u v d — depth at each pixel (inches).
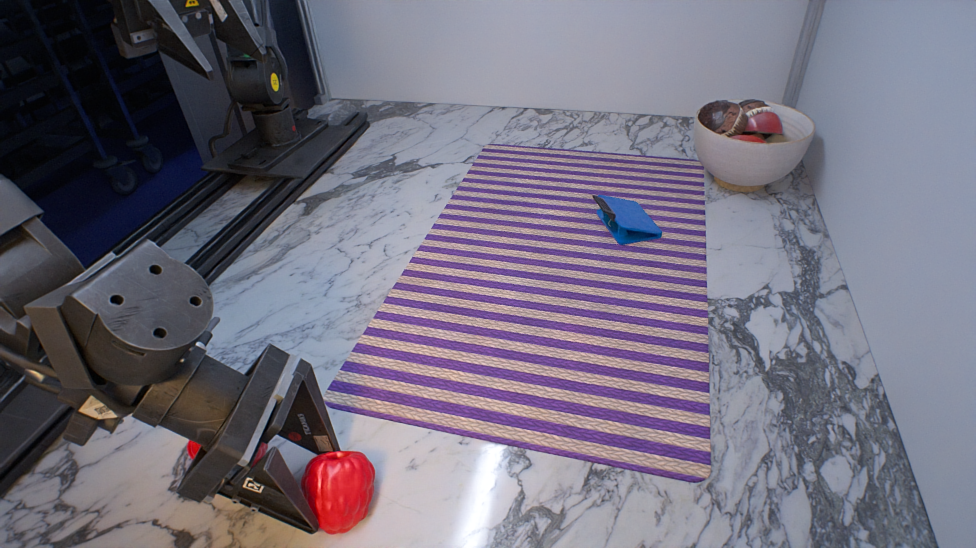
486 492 18.39
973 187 16.71
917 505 17.26
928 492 17.09
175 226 31.55
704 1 36.13
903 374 19.55
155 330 12.27
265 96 33.00
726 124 30.44
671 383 21.48
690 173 34.22
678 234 29.21
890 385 20.38
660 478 18.48
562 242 29.13
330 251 29.66
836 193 28.34
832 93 30.69
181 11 20.94
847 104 28.20
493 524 17.52
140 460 19.94
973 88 17.27
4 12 74.39
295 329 25.02
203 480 14.69
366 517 17.89
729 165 30.35
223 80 71.36
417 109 44.56
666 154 36.53
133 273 12.39
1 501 18.83
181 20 21.00
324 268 28.50
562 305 25.29
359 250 29.60
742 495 17.86
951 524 15.74
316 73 45.55
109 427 16.18
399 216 32.07
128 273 12.33
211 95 73.20
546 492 18.29
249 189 35.49
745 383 21.42
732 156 29.88
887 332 21.13
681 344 23.06
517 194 33.18
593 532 17.17
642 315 24.53
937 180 18.82
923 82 20.54
